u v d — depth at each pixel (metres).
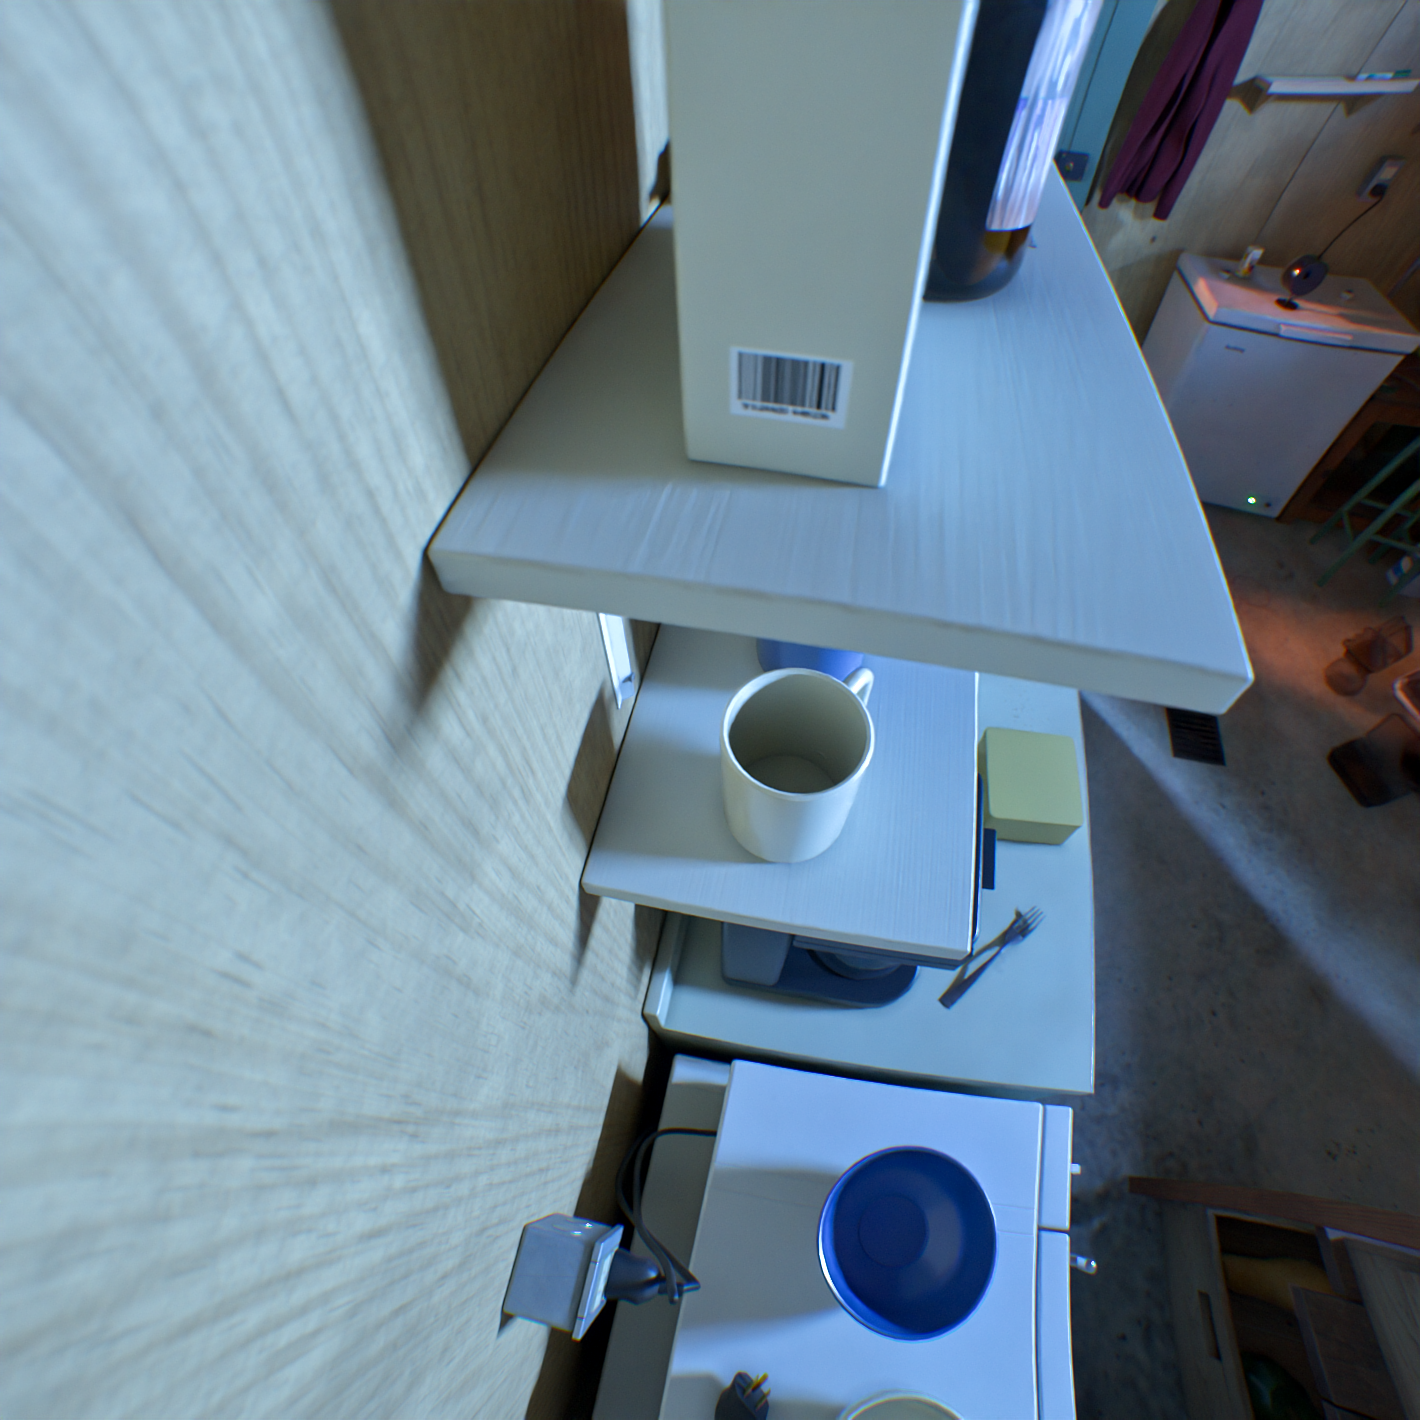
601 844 0.449
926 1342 0.497
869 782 0.470
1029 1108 0.601
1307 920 1.719
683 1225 0.758
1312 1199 0.931
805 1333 0.505
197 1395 0.143
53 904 0.099
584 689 0.389
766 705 0.424
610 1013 0.600
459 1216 0.298
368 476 0.171
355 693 0.183
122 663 0.108
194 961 0.132
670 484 0.216
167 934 0.124
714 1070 0.864
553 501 0.213
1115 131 2.106
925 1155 0.541
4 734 0.089
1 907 0.091
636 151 0.306
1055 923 0.896
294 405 0.139
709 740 0.490
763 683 0.404
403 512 0.190
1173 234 2.318
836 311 0.170
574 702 0.375
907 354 0.175
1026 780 0.941
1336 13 1.792
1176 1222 1.301
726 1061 1.025
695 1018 0.848
